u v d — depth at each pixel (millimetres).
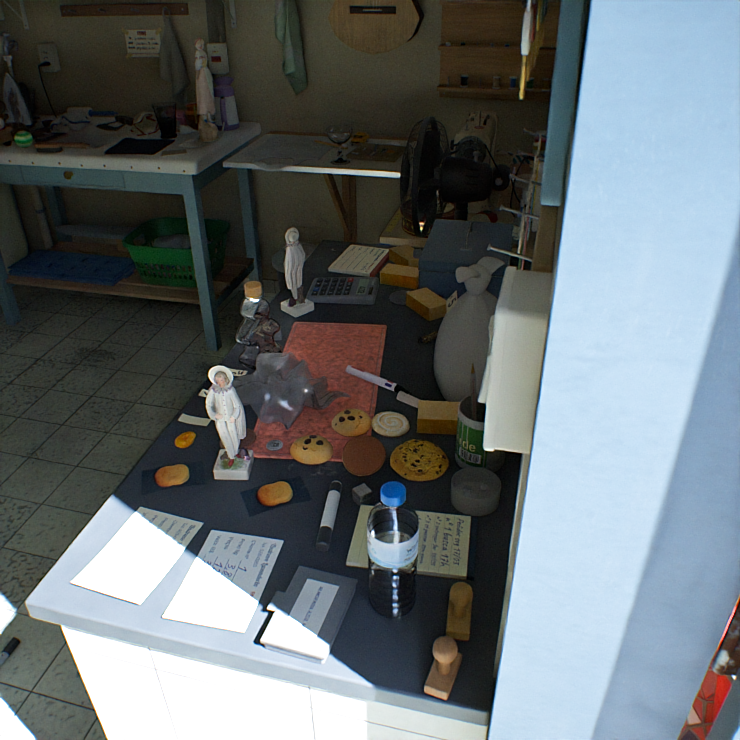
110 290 3068
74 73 3178
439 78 2795
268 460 1052
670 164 343
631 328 394
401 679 742
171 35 2938
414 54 2771
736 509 439
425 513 943
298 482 1010
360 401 1171
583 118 342
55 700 1669
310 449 1040
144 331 3219
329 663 760
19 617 1877
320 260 1673
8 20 3120
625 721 577
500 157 2798
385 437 1095
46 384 2855
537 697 588
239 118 3095
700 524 452
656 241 365
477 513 943
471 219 2125
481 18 2624
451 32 2677
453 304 1128
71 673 1732
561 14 358
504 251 580
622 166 349
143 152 2641
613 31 319
